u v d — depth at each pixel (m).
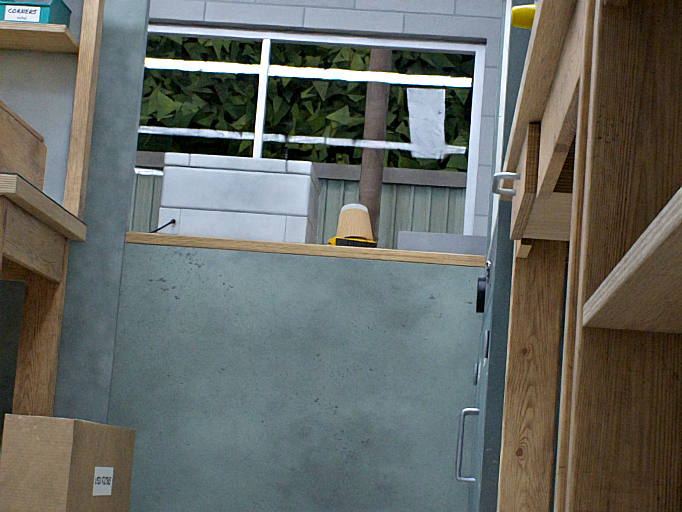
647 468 1.340
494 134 3.981
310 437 4.176
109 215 4.277
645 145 1.375
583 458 1.343
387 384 4.184
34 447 3.298
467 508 4.133
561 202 2.412
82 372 4.226
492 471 3.005
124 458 3.845
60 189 4.050
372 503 4.146
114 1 4.352
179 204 4.328
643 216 1.367
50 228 3.828
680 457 1.340
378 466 4.158
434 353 4.188
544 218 2.565
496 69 6.831
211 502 4.166
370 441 4.167
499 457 3.008
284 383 4.197
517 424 2.897
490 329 3.040
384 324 4.204
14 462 3.296
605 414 1.347
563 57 1.915
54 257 3.886
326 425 4.178
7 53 4.103
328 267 4.231
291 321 4.217
